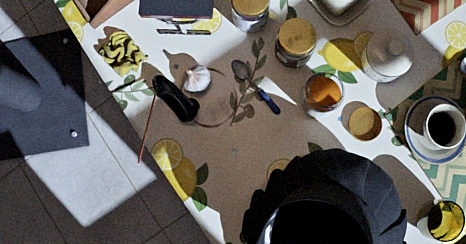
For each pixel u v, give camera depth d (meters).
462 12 0.947
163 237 1.686
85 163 1.733
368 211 0.749
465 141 0.895
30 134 1.746
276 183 0.840
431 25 0.944
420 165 0.912
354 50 0.950
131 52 0.968
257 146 0.939
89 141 1.742
